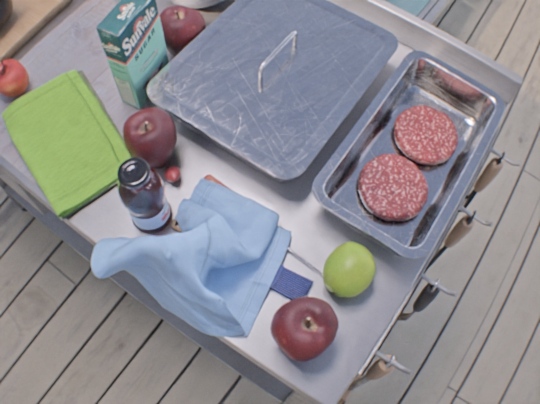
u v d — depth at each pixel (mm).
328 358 644
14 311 1531
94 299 1559
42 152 753
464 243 1652
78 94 801
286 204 739
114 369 1465
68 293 1565
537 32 2102
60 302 1551
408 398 1433
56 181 730
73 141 762
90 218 726
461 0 2167
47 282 1578
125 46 680
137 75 744
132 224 723
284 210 734
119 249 602
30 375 1444
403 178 737
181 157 770
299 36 792
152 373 1464
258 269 684
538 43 2110
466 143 786
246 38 789
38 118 781
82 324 1523
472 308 1553
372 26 804
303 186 751
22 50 870
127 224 723
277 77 755
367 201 722
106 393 1433
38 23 875
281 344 584
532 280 1592
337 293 643
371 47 785
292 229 722
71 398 1420
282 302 677
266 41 786
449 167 767
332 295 681
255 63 766
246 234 695
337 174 718
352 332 659
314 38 791
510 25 2110
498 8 2157
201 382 1455
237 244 634
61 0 896
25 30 863
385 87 752
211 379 1460
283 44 742
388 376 1465
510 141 1832
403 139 765
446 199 683
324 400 620
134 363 1476
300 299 596
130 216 728
